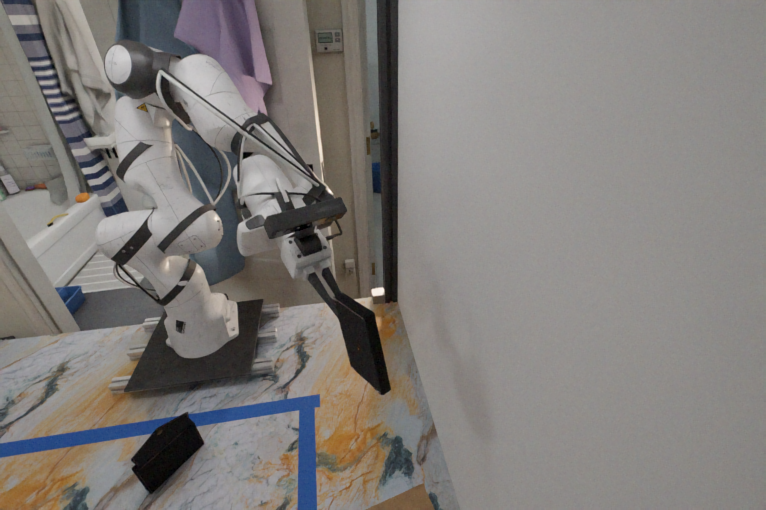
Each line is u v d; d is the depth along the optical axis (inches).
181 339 37.18
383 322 43.82
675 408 8.15
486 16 15.10
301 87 52.62
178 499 28.05
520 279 14.52
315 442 31.58
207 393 35.98
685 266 7.57
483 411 20.14
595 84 9.53
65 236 107.20
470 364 21.48
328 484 28.73
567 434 12.40
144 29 46.96
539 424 14.20
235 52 45.67
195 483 28.99
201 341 37.53
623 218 9.06
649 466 9.05
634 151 8.54
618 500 10.26
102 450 31.39
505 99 14.25
